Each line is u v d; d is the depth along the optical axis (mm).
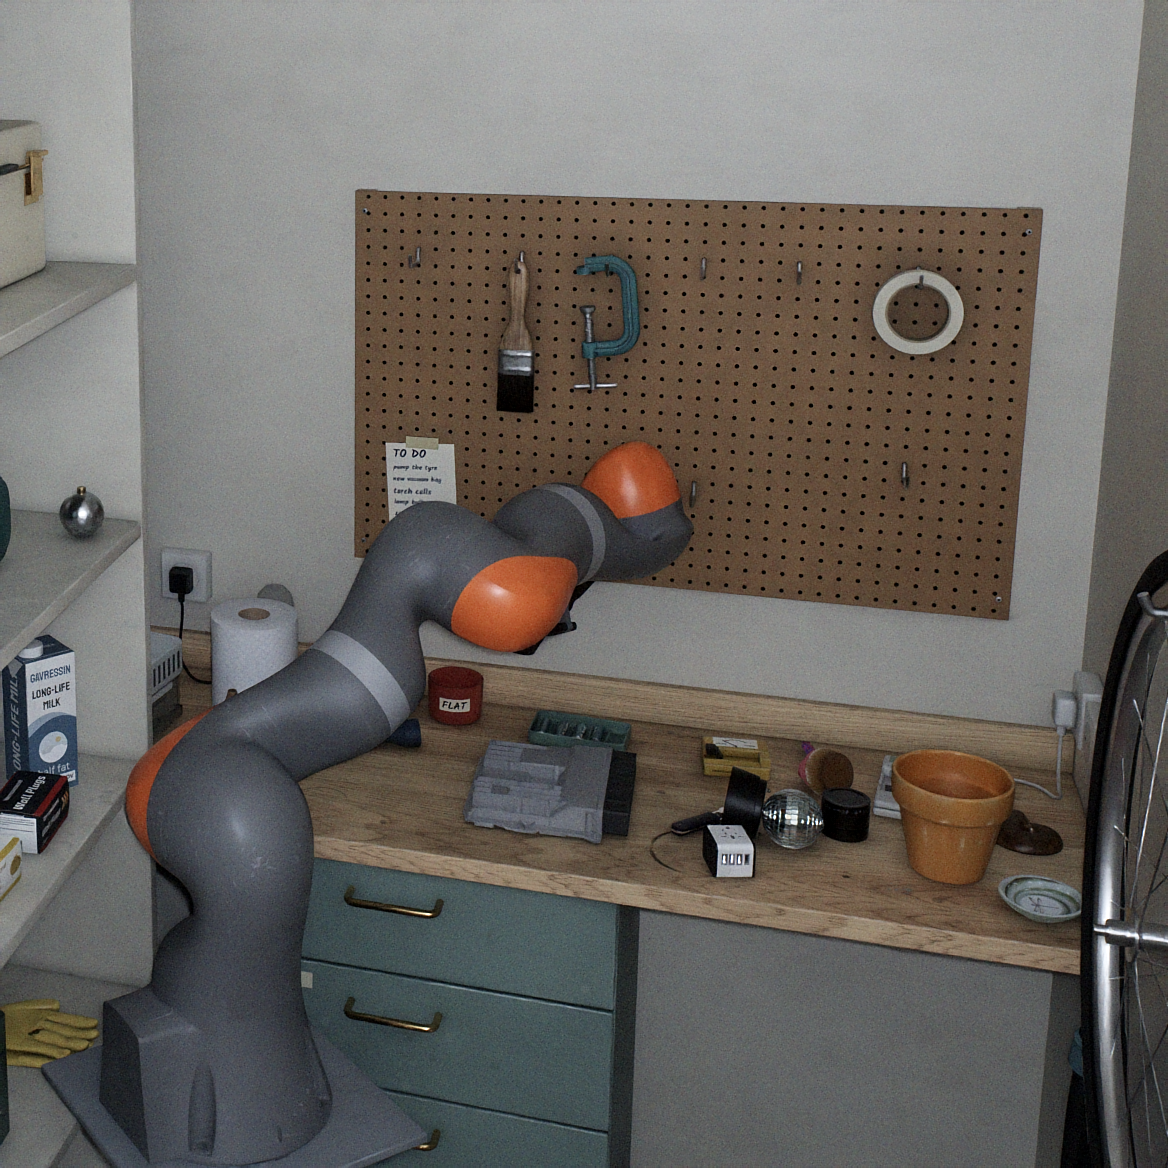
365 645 2069
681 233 2557
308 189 2751
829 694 2647
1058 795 2478
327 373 2803
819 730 2645
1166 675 1998
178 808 1969
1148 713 2079
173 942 2037
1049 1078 2605
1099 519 2447
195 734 2043
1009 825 2370
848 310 2504
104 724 2431
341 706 2040
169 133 2807
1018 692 2557
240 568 2922
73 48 2244
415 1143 2033
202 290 2843
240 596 2932
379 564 2153
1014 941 2135
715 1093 2837
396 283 2712
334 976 2484
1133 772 1880
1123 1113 1769
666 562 2406
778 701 2656
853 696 2636
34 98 2275
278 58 2724
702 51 2519
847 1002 2735
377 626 2088
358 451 2788
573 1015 2376
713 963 2793
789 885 2267
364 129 2703
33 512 2391
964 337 2461
